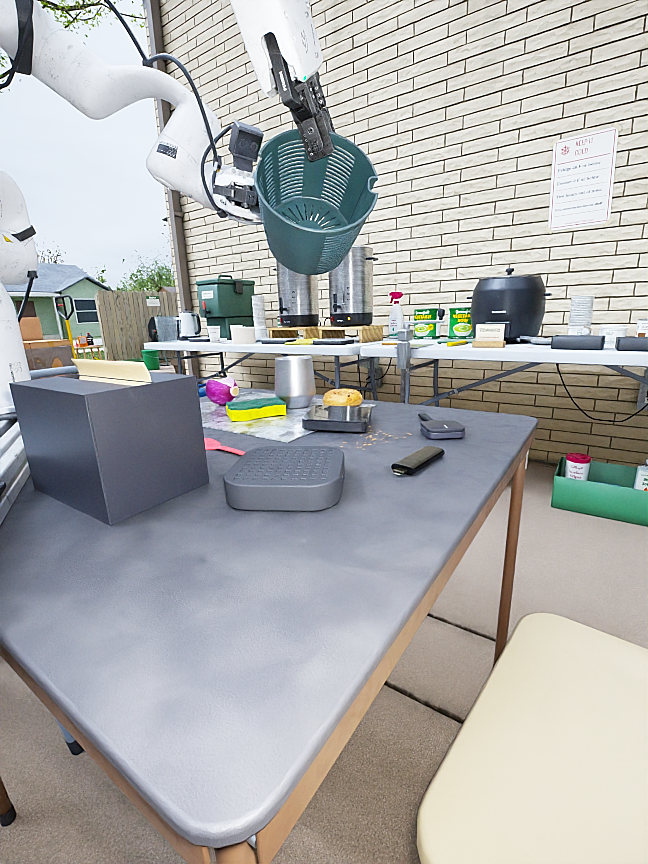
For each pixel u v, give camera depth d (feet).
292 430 2.299
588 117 6.498
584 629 1.980
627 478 6.429
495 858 1.153
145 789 0.569
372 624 0.857
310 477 1.393
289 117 9.429
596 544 5.247
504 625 2.794
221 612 0.906
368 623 0.860
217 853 0.588
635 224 6.528
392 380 9.597
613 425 7.352
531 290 6.041
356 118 8.580
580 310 6.477
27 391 1.420
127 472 1.332
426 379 9.126
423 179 8.135
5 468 1.470
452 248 8.150
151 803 0.562
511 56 6.855
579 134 6.613
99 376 1.585
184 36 10.527
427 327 7.785
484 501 1.412
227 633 0.845
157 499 1.438
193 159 2.184
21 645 0.825
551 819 1.243
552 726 1.530
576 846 1.175
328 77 8.692
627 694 1.643
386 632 0.835
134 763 0.597
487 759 1.419
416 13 7.477
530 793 1.316
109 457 1.276
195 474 1.563
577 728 1.518
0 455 1.677
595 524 5.731
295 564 1.074
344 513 1.341
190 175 2.220
